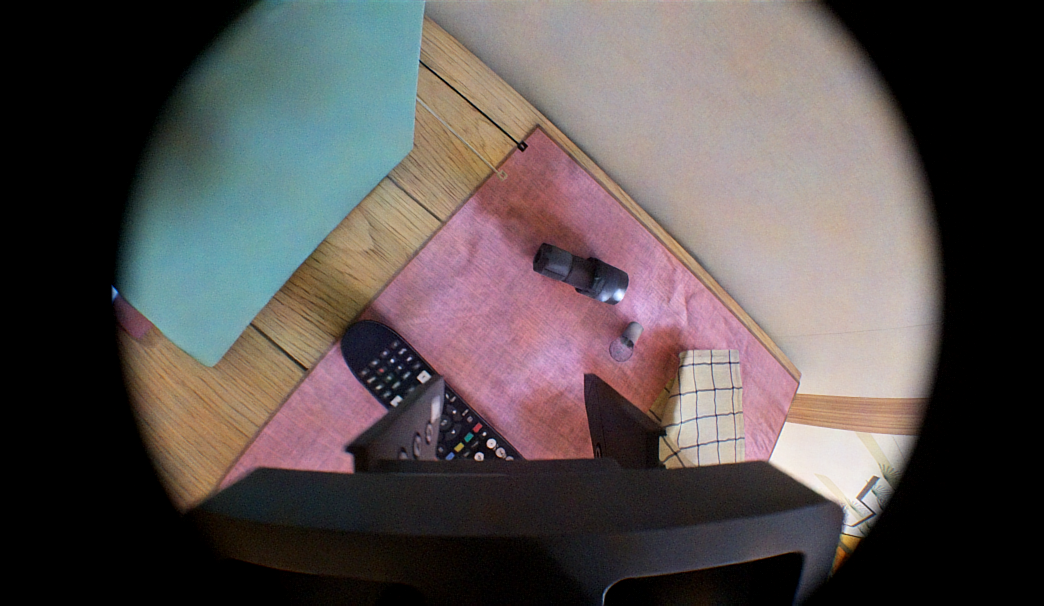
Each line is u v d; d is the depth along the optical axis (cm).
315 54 13.3
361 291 29.5
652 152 34.8
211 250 15.8
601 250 37.5
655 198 39.4
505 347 32.6
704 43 23.9
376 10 14.4
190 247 14.2
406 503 5.1
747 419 40.5
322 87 15.2
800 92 22.3
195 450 23.5
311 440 26.4
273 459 25.3
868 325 33.4
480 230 33.6
